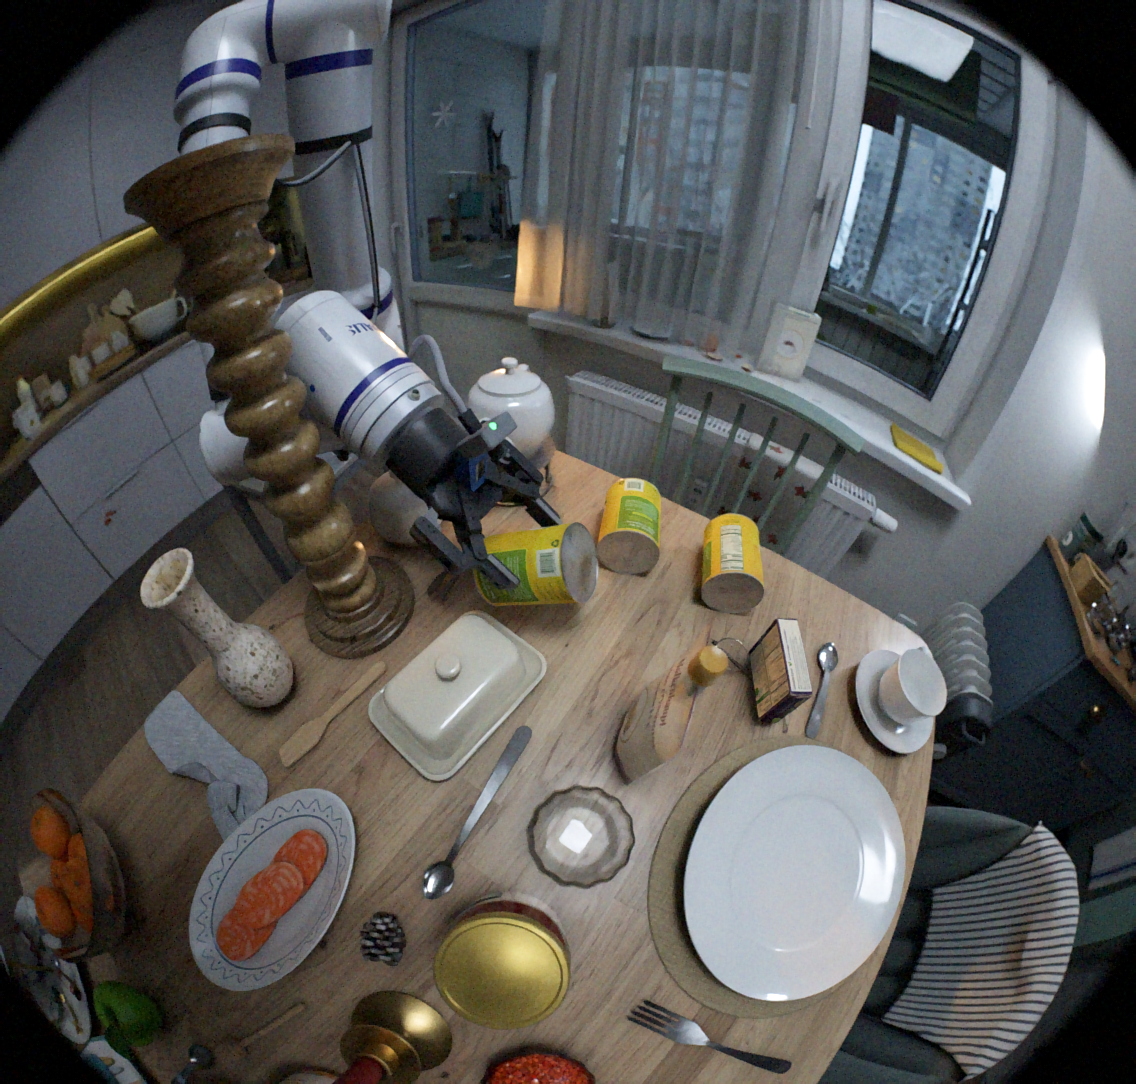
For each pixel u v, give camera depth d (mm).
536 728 368
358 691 370
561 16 438
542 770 341
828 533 916
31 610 658
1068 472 422
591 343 1080
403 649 413
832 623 464
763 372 917
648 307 1089
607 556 485
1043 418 427
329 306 278
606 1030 177
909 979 212
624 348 986
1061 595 441
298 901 222
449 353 1690
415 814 302
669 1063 147
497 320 1433
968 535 716
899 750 324
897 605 978
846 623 465
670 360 736
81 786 606
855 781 305
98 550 954
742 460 946
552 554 347
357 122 270
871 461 813
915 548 849
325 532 319
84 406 700
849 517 852
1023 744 497
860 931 199
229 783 262
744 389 677
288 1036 123
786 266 781
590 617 457
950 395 684
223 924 175
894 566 922
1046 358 353
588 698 392
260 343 194
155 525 1197
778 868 266
